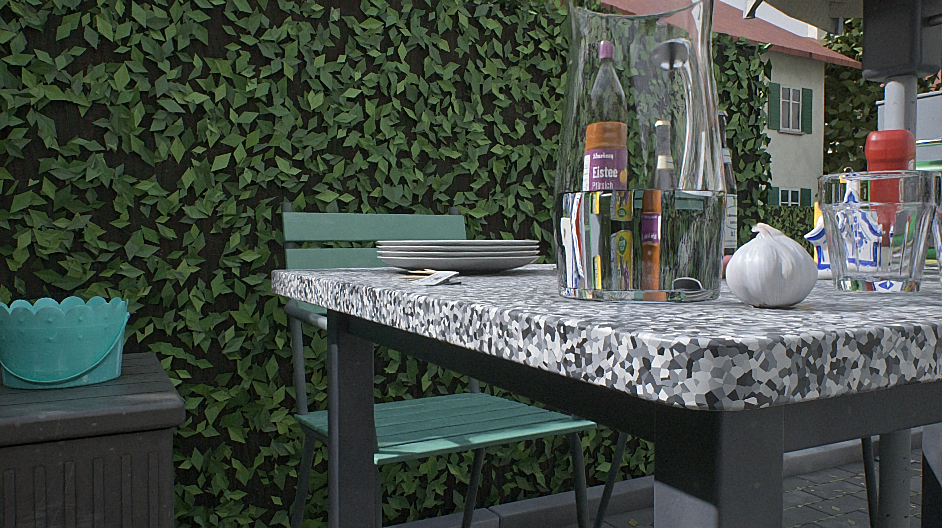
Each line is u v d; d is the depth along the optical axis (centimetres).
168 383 116.1
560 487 216.5
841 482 238.4
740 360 30.2
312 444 142.8
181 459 166.2
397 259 83.9
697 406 30.6
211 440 170.9
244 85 170.7
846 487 233.7
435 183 194.5
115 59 159.6
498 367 59.7
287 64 174.6
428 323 52.7
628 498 213.5
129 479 101.5
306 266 151.9
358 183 184.4
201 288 167.5
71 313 112.0
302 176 177.2
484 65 201.4
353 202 184.5
